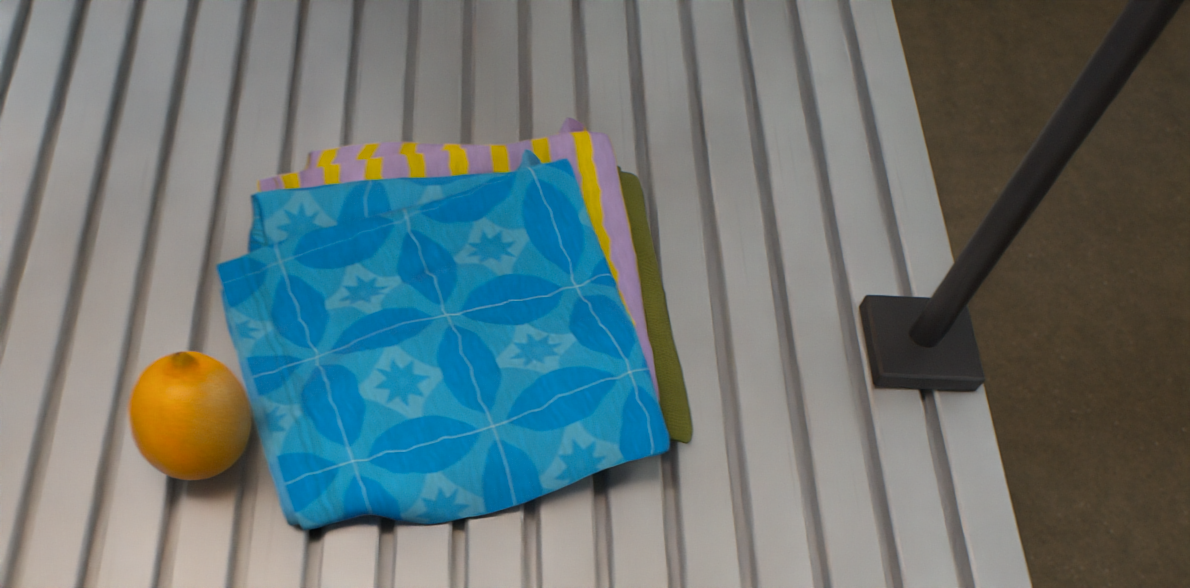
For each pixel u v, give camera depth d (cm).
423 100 73.5
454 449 58.3
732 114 73.4
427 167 66.3
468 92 75.7
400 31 76.5
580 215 63.9
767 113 73.5
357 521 59.0
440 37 76.3
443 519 58.7
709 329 65.3
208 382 54.6
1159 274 179.6
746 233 68.7
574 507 59.6
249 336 63.0
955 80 199.4
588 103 73.8
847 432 62.1
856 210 69.8
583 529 59.0
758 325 65.5
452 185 64.9
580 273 63.3
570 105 73.5
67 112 72.4
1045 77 200.2
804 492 61.7
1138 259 181.0
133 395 55.6
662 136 72.4
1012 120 195.1
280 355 62.0
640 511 59.6
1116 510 159.3
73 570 57.4
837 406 62.9
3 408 61.9
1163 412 167.2
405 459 57.9
